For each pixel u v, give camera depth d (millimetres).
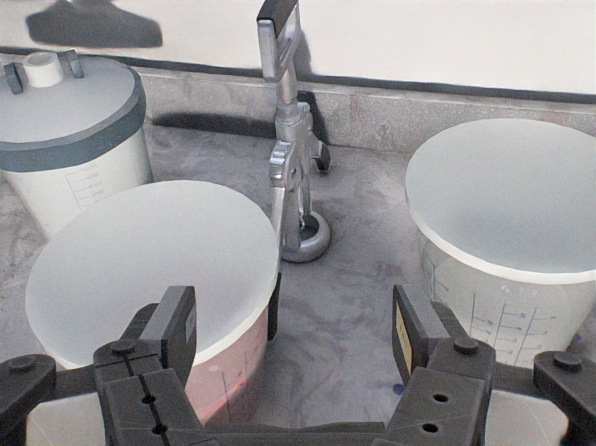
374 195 430
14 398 111
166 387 104
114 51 515
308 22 445
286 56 305
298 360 333
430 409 97
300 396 316
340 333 344
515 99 420
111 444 104
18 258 409
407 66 446
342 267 381
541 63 417
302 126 335
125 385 105
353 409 309
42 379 118
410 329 148
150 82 489
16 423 111
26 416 118
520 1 394
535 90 431
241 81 467
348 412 308
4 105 362
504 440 123
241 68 489
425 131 445
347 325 348
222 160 474
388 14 424
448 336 136
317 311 357
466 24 414
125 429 92
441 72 441
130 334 148
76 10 498
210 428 104
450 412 96
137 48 506
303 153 346
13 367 119
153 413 96
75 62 368
